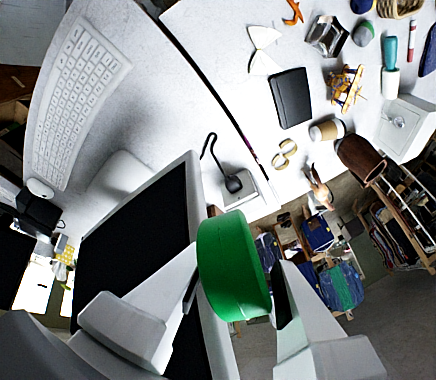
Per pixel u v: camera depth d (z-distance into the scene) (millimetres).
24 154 189
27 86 333
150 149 291
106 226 241
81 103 164
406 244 1176
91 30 94
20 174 303
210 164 347
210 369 53
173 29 173
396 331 550
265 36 191
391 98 243
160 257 126
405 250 1147
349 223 3129
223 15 164
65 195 331
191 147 306
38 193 255
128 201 229
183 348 68
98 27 100
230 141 309
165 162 322
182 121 260
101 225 262
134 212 195
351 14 129
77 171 283
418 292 801
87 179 309
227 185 324
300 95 291
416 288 906
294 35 193
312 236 2151
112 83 164
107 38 119
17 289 193
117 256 169
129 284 130
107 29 108
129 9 97
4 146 241
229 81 271
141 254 143
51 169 231
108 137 247
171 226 139
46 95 126
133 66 167
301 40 200
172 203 155
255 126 362
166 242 132
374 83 254
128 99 206
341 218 3356
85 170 288
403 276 1574
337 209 2990
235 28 186
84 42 100
